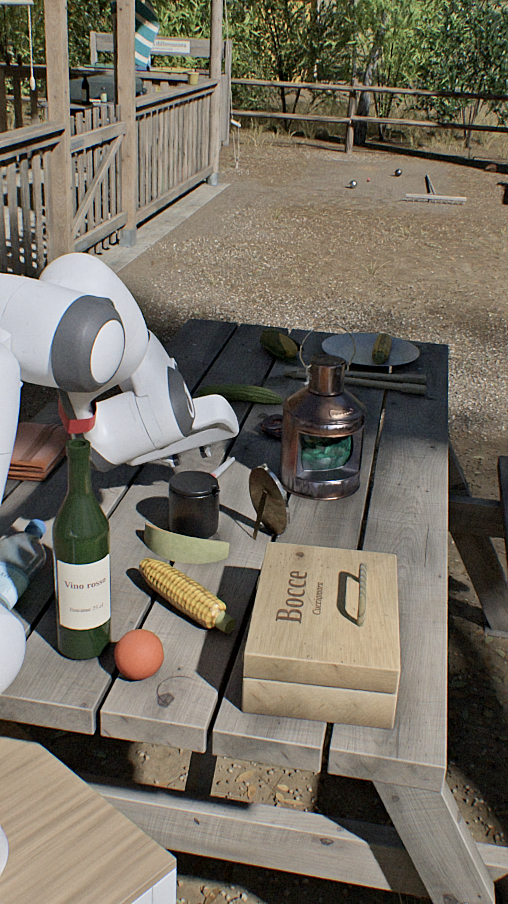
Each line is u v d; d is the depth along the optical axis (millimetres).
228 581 1468
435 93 10792
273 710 1190
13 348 999
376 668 1149
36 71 8814
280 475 1767
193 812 1494
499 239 7312
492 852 1447
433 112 15106
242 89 12203
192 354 2402
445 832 1366
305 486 1720
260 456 1879
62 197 5284
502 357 4791
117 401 1392
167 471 1800
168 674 1259
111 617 1369
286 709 1188
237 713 1196
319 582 1313
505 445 3810
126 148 6318
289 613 1243
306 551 1387
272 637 1194
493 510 2473
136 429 1375
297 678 1168
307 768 1163
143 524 1615
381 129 12587
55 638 1318
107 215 6177
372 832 1471
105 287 1098
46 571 1470
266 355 2422
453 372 4562
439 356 2478
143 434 1378
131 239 6546
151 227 7134
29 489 2348
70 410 1279
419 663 1306
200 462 1842
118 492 1715
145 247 6554
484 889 1393
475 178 10010
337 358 1709
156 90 10840
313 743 1154
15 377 969
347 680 1160
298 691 1175
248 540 1583
